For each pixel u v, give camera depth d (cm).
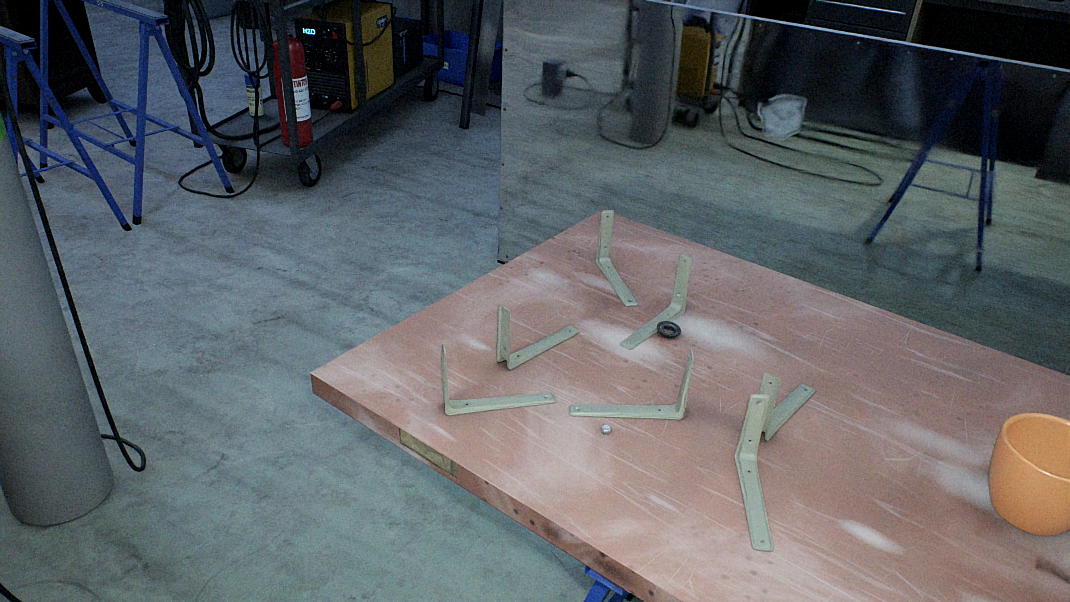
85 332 264.2
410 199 362.4
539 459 99.6
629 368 116.6
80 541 191.9
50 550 189.2
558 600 183.9
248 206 348.8
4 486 189.3
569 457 100.1
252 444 222.8
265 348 261.2
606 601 184.2
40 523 193.4
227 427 228.2
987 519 94.4
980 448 105.1
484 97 458.9
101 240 317.2
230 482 210.3
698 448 102.6
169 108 448.9
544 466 98.6
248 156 395.9
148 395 238.5
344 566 189.2
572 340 122.0
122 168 376.8
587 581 188.7
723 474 98.8
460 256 319.5
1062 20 321.7
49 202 343.3
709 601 82.8
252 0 308.7
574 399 109.9
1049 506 88.5
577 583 188.1
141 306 278.7
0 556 187.1
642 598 86.6
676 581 84.8
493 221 347.3
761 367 118.3
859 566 87.6
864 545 90.2
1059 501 87.6
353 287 295.8
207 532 195.9
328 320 276.6
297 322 274.7
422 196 365.7
